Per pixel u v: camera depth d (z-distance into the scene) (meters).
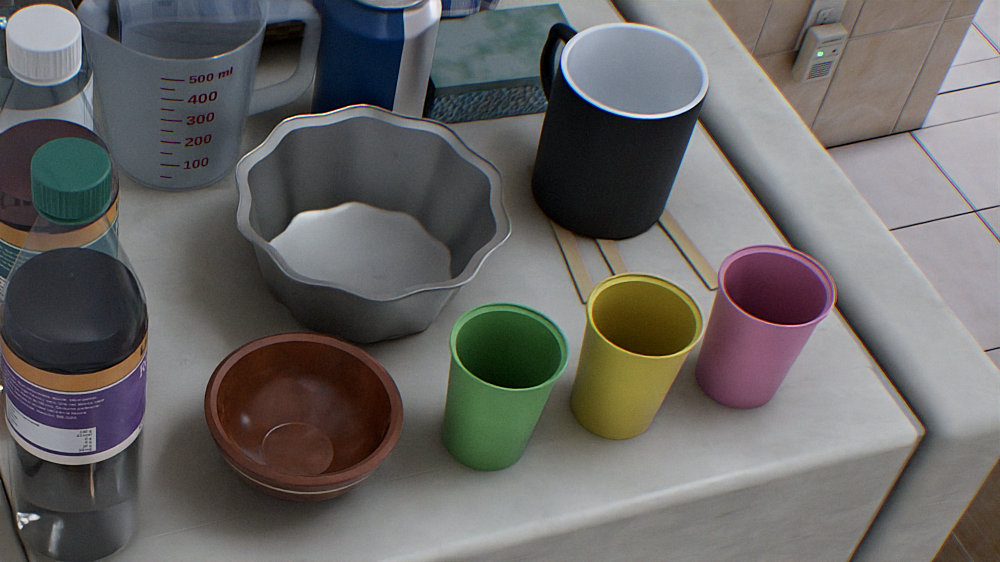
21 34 0.762
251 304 1.003
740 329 0.920
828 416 0.965
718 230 1.050
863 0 3.196
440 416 0.957
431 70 1.083
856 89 3.385
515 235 1.043
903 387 0.998
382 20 0.990
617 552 0.955
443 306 0.997
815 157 1.097
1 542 0.899
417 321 0.974
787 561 1.028
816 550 1.029
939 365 0.996
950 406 0.978
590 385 0.929
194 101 0.991
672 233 1.045
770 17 3.154
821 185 1.082
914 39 3.323
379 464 0.889
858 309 1.026
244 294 1.008
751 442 0.953
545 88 1.059
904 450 0.965
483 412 0.895
